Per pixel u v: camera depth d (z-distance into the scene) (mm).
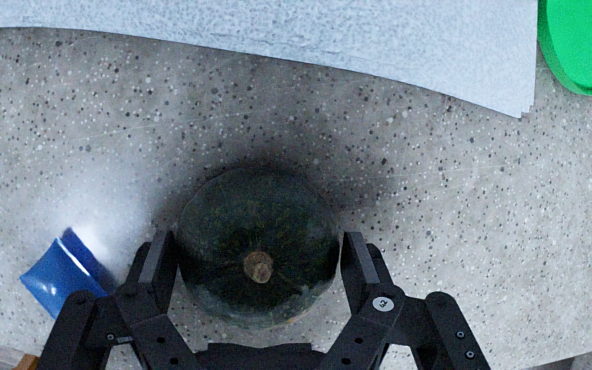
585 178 235
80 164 180
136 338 106
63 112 173
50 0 140
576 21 208
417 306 138
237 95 187
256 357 110
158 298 139
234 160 193
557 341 264
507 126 215
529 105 203
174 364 101
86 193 184
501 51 181
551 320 256
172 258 166
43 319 192
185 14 155
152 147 185
